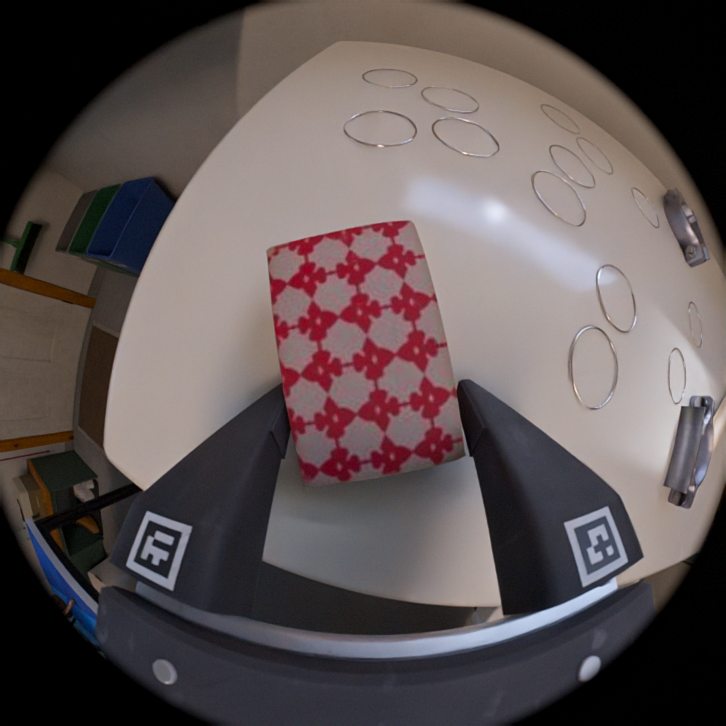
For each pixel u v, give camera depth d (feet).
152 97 0.758
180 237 0.416
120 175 1.823
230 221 0.412
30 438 2.042
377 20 0.398
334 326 0.310
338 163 0.411
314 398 0.308
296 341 0.311
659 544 0.335
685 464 0.289
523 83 0.416
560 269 0.388
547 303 0.387
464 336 0.390
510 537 0.175
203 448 0.237
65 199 1.699
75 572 0.702
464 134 0.407
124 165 1.624
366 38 0.527
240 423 0.276
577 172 0.395
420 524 0.380
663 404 0.364
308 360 0.310
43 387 2.435
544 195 0.395
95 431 3.292
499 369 0.386
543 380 0.382
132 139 1.205
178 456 0.398
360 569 0.379
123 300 3.376
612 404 0.374
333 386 0.308
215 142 1.489
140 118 0.951
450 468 0.383
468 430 0.304
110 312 3.383
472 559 0.373
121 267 2.440
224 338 0.402
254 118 0.428
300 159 0.414
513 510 0.180
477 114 0.410
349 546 0.382
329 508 0.386
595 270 0.385
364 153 0.410
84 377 3.348
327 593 2.344
